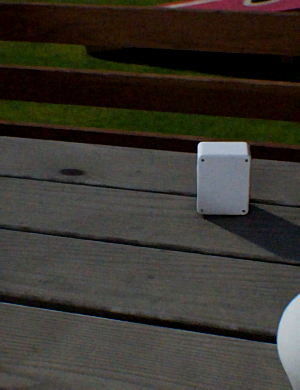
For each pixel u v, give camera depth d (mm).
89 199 850
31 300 684
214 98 1495
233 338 620
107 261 731
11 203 847
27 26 1522
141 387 570
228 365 589
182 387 568
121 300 672
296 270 707
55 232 789
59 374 586
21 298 686
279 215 804
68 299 676
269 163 922
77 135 1638
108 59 3592
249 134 2716
